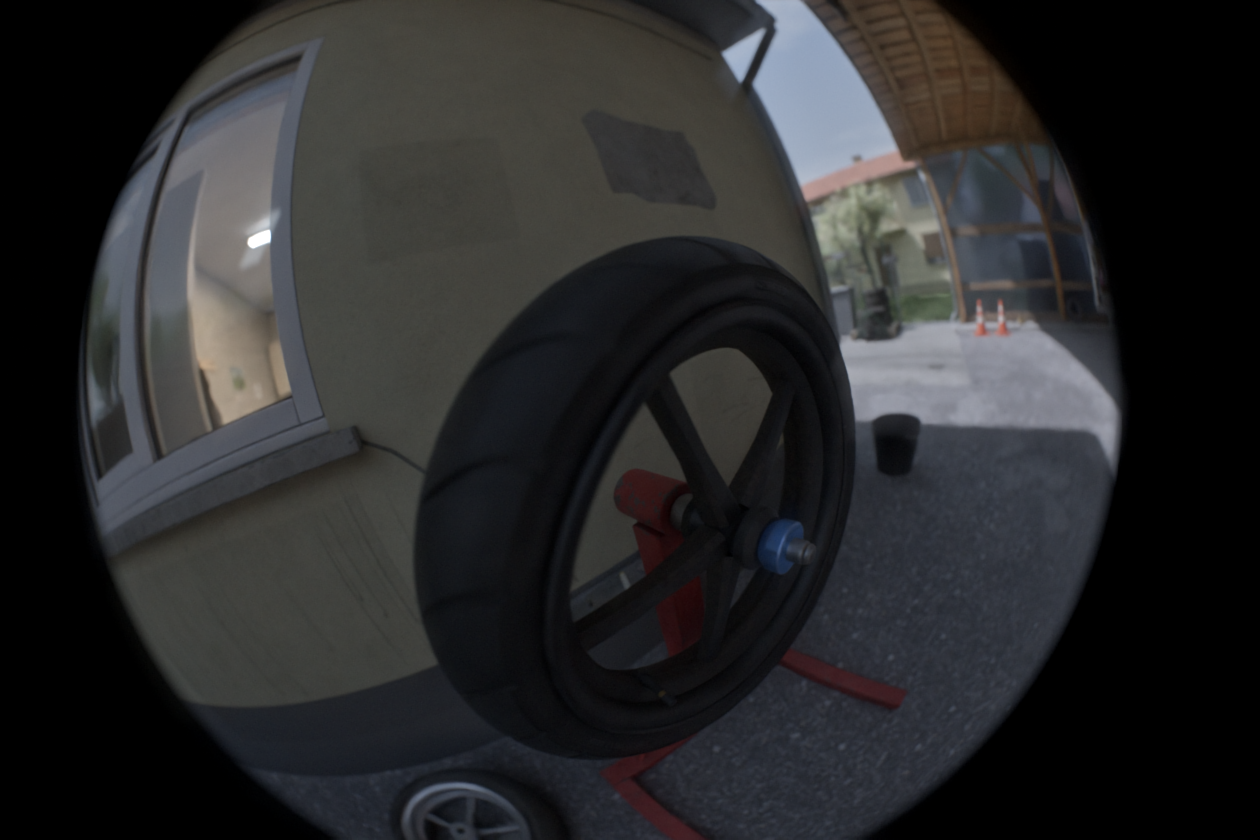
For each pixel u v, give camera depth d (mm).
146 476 170
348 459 461
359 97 388
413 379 525
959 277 2775
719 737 481
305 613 376
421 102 470
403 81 433
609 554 752
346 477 457
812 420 398
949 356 2336
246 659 246
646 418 803
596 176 716
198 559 240
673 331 203
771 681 599
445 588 136
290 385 402
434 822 210
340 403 454
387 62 395
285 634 336
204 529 267
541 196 642
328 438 410
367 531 472
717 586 313
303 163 359
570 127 671
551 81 632
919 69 888
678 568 271
